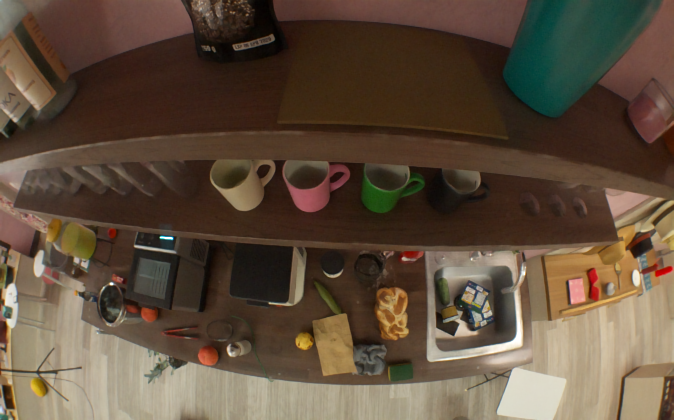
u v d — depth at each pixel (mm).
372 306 997
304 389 1559
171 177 512
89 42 230
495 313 1124
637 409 875
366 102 198
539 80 183
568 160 190
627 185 210
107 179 508
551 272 1298
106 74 243
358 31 250
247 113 196
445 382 1580
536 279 1397
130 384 1402
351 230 471
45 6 126
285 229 469
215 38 193
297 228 470
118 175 513
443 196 438
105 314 767
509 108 211
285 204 490
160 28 252
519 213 494
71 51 228
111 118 201
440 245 462
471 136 192
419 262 1078
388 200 430
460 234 472
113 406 1260
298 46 234
